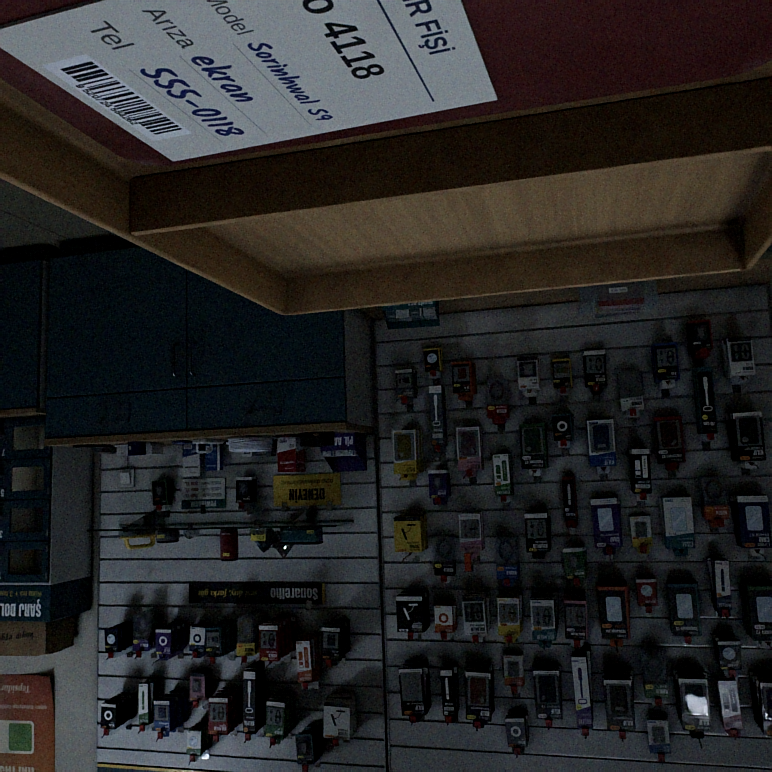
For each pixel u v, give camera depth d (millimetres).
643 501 2727
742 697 2571
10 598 3102
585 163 190
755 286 2712
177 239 251
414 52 146
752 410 2667
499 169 195
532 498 2834
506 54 149
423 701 2744
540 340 2895
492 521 2864
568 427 2708
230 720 2943
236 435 2794
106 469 3349
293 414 2745
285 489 3097
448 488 2871
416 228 283
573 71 157
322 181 209
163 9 130
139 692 3080
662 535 2698
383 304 326
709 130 182
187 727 3105
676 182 246
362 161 206
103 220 212
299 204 210
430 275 321
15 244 3179
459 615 2858
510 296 2762
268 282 322
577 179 240
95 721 3232
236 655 3085
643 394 2771
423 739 2838
